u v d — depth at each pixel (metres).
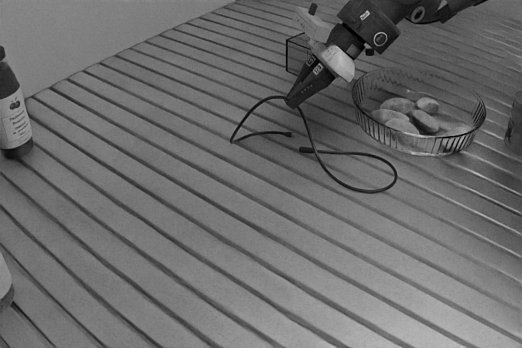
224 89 1.141
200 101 1.104
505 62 1.264
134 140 1.001
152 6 1.322
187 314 0.695
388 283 0.730
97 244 0.794
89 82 1.186
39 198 0.876
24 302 0.704
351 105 1.092
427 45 1.323
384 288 0.723
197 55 1.271
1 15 1.004
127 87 1.160
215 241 0.798
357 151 0.965
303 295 0.718
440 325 0.671
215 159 0.951
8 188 0.898
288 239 0.800
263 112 1.068
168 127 1.032
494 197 0.864
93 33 1.216
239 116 1.058
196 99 1.111
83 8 1.163
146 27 1.337
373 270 0.749
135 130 1.027
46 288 0.725
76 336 0.664
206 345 0.658
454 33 1.400
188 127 1.031
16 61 1.082
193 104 1.106
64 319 0.684
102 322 0.683
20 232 0.813
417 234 0.802
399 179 0.914
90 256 0.775
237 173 0.920
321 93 1.128
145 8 1.307
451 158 0.948
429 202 0.857
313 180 0.912
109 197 0.890
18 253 0.777
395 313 0.690
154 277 0.745
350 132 1.012
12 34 1.045
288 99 0.903
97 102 1.115
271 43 1.316
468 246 0.779
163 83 1.168
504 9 1.717
